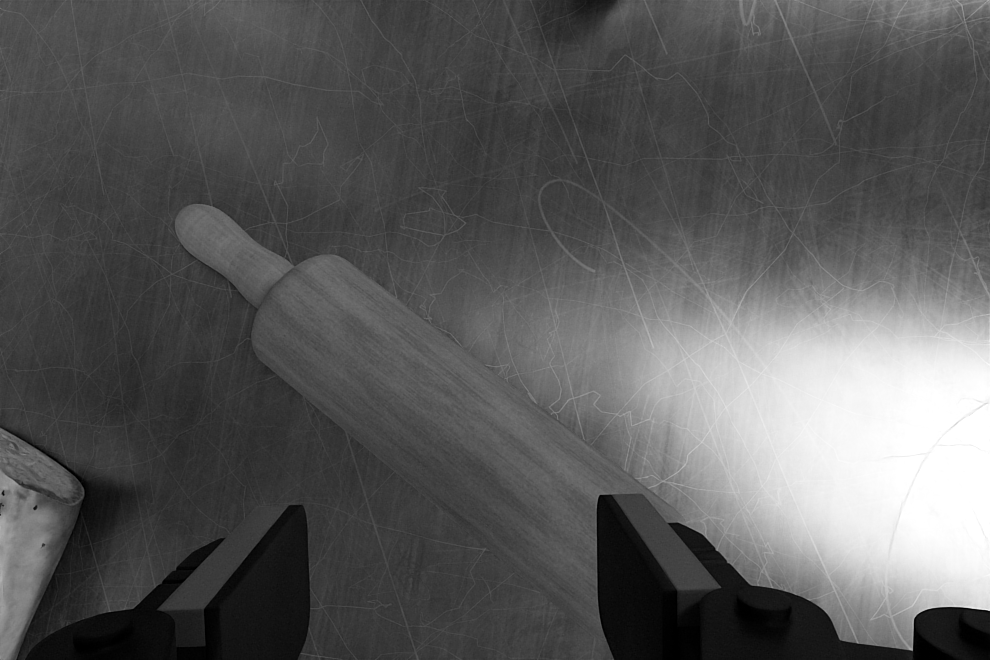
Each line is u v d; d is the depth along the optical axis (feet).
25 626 0.740
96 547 0.805
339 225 0.777
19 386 0.845
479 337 0.734
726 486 0.672
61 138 0.863
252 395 0.781
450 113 0.762
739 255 0.687
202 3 0.838
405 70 0.777
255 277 0.684
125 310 0.824
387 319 0.636
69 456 0.823
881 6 0.680
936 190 0.656
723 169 0.697
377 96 0.781
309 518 0.755
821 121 0.682
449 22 0.771
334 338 0.621
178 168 0.826
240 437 0.780
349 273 0.667
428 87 0.770
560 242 0.725
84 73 0.864
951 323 0.644
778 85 0.694
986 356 0.636
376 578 0.734
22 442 0.827
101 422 0.818
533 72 0.746
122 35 0.858
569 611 0.585
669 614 0.237
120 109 0.849
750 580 0.660
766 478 0.665
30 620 0.750
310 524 0.754
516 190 0.739
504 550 0.592
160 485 0.795
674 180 0.706
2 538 0.703
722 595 0.225
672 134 0.711
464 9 0.769
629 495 0.343
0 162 0.879
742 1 0.708
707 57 0.710
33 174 0.867
